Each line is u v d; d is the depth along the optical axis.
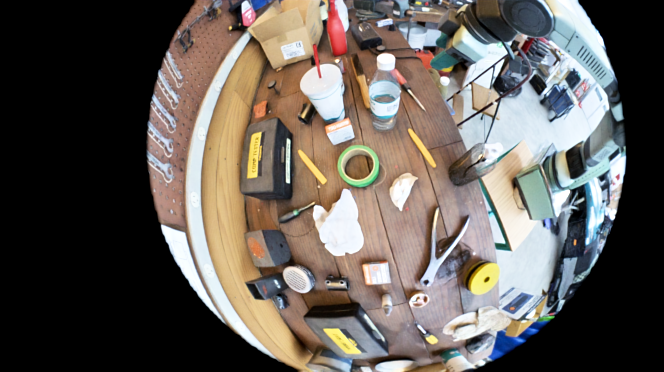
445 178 0.421
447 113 0.503
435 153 0.449
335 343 0.141
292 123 0.473
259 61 0.540
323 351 0.122
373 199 0.396
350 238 0.341
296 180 0.404
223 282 0.098
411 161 0.438
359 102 0.507
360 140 0.457
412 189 0.409
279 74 0.570
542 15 0.054
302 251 0.328
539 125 1.709
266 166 0.313
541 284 0.705
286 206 0.373
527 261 0.967
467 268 0.318
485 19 0.122
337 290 0.267
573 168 0.252
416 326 0.236
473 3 0.142
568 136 1.708
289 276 0.256
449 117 0.498
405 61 0.596
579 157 0.225
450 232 0.364
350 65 0.578
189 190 0.120
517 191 0.554
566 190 0.342
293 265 0.281
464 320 0.225
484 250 0.337
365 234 0.361
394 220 0.377
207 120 0.217
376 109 0.373
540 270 0.844
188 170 0.133
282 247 0.297
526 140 1.583
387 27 0.719
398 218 0.379
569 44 0.052
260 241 0.242
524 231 0.504
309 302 0.257
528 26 0.084
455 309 0.257
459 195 0.403
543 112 1.839
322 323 0.177
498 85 1.763
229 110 0.346
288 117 0.481
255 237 0.243
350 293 0.289
